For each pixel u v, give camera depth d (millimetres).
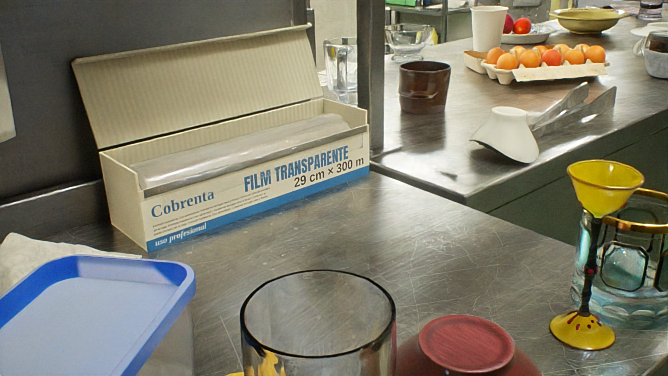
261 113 835
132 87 734
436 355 399
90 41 713
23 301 447
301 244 682
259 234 707
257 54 839
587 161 498
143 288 467
